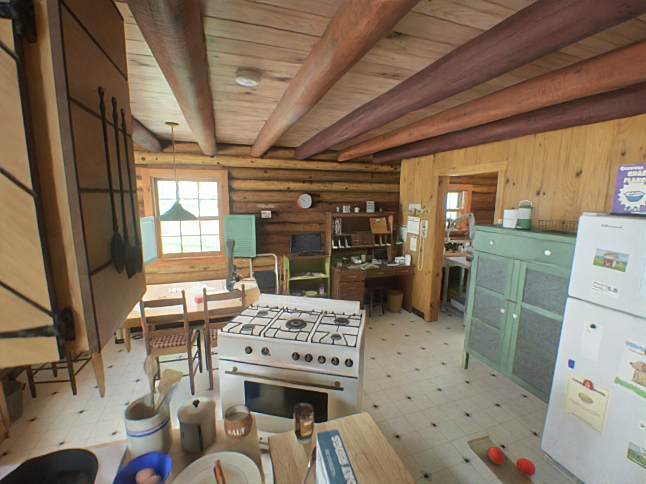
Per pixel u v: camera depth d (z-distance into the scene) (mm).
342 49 1001
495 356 2597
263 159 3871
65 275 527
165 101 2011
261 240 4036
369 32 875
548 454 1823
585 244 1585
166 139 3416
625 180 1584
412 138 2541
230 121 2575
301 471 957
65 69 471
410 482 920
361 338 1821
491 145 2995
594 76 1250
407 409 2407
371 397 2553
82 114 525
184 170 3563
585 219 1579
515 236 2356
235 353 1819
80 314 545
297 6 983
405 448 2026
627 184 1576
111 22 683
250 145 3801
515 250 2362
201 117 1849
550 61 1343
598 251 1527
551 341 2127
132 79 1615
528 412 2362
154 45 955
